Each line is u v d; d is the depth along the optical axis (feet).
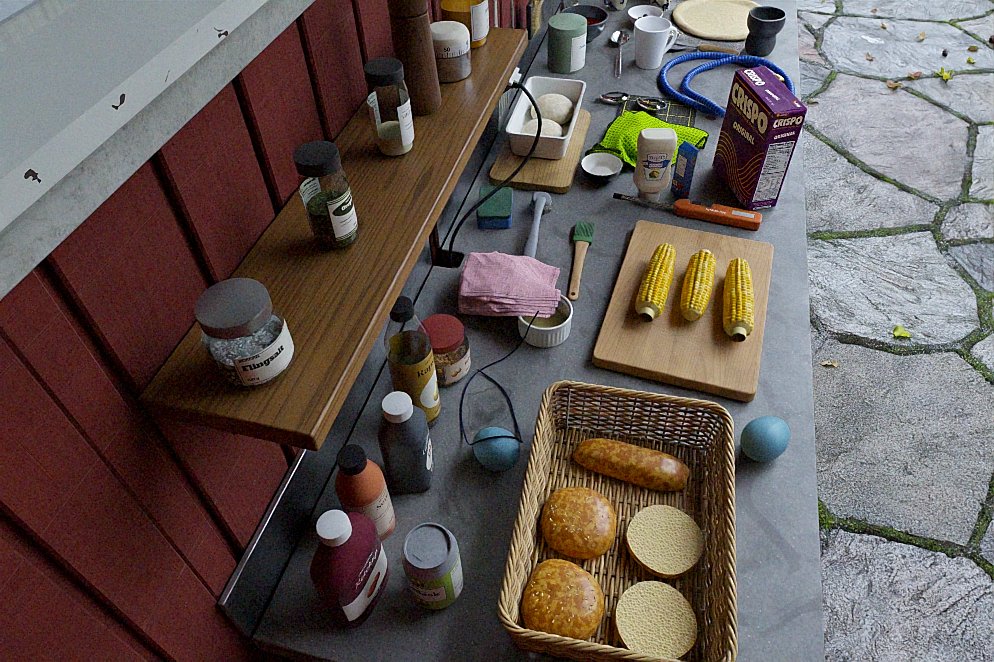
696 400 3.130
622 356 3.600
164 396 1.927
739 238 4.200
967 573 5.853
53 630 1.795
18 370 1.561
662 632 2.649
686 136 4.994
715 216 4.381
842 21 12.879
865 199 9.297
